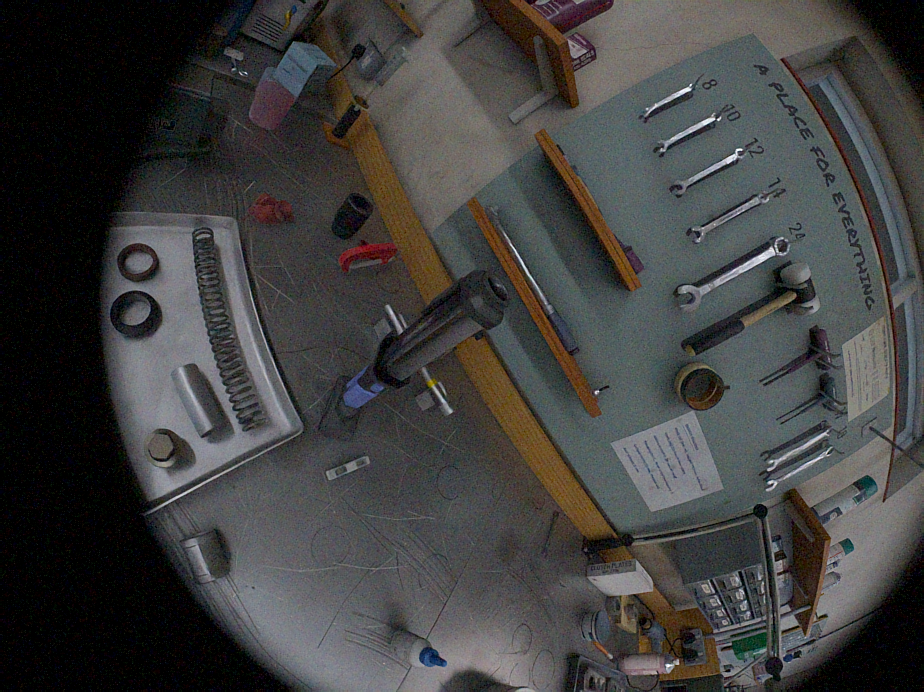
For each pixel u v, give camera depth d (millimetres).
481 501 432
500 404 602
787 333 393
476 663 201
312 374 283
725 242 395
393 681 116
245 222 245
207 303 161
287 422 221
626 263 375
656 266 440
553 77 382
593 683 264
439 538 316
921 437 375
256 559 112
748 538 460
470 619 255
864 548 410
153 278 108
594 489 588
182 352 131
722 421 465
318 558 168
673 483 527
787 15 228
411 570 248
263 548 126
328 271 376
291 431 220
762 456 454
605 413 531
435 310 215
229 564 86
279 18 251
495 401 604
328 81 533
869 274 309
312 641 96
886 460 364
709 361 449
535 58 392
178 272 140
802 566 427
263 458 178
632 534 597
